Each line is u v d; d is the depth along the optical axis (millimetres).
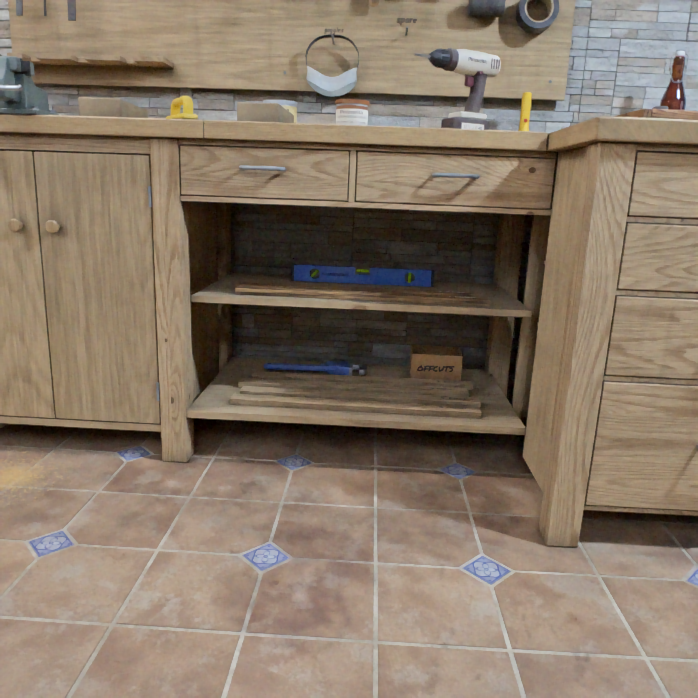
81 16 1870
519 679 949
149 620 1044
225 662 959
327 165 1440
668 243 1149
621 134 1089
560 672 964
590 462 1263
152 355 1577
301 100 1940
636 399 1227
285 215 2030
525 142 1391
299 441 1818
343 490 1529
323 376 1892
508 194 1438
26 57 1832
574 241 1268
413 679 940
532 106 1914
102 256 1518
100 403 1616
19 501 1413
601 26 1848
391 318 2102
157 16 1861
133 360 1582
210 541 1286
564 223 1340
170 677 925
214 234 1926
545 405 1418
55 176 1475
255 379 1836
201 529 1330
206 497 1469
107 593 1109
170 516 1377
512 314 1580
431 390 1797
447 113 1930
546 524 1317
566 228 1324
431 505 1471
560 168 1387
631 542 1342
